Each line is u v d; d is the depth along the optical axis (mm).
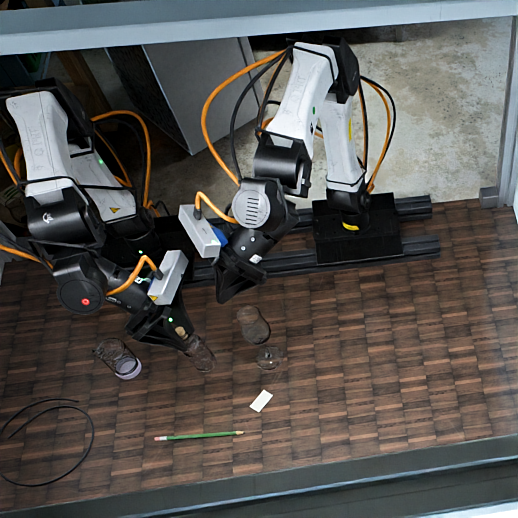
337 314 1331
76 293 832
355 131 2919
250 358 1274
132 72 2617
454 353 1294
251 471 1160
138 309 934
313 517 323
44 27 482
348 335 1307
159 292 872
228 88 2714
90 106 2671
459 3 515
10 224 2199
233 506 332
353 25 516
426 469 337
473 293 1368
